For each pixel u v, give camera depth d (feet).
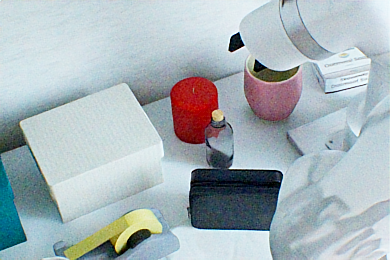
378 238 1.962
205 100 3.753
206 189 3.385
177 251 3.500
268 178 3.404
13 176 3.834
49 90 3.875
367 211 1.931
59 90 3.900
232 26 4.064
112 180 3.579
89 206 3.629
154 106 4.087
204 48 4.092
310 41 2.399
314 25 2.360
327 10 2.313
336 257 2.025
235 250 3.486
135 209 3.467
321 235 2.009
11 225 3.466
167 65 4.072
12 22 3.520
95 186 3.554
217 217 3.490
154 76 4.089
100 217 3.645
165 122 4.009
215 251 3.488
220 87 4.150
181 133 3.876
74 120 3.648
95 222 3.628
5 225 3.450
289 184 2.213
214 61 4.186
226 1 3.931
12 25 3.531
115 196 3.664
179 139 3.929
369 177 1.906
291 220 2.053
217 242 3.519
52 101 3.931
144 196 3.710
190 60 4.112
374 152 1.911
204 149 3.878
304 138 3.828
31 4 3.494
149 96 4.174
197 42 4.044
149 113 4.056
